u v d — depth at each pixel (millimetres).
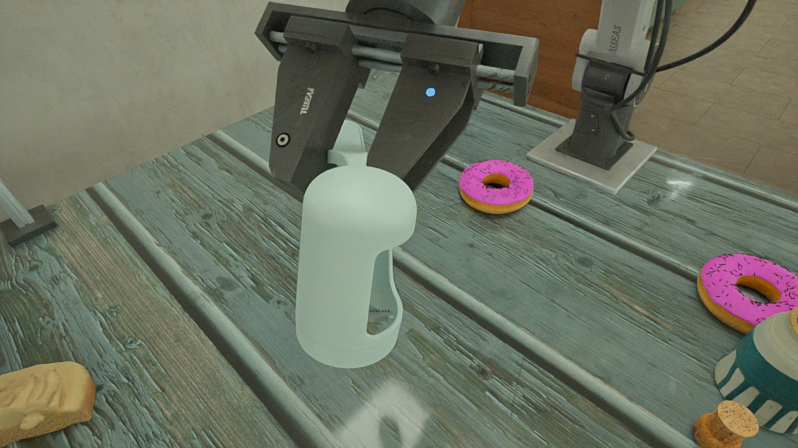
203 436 407
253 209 650
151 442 406
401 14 214
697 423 378
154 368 462
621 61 573
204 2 1332
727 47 2945
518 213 613
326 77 219
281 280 544
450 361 451
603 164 665
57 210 672
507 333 472
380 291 197
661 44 473
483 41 203
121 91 1277
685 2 3657
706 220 584
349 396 429
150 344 485
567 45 1840
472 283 525
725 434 351
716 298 458
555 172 679
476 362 449
